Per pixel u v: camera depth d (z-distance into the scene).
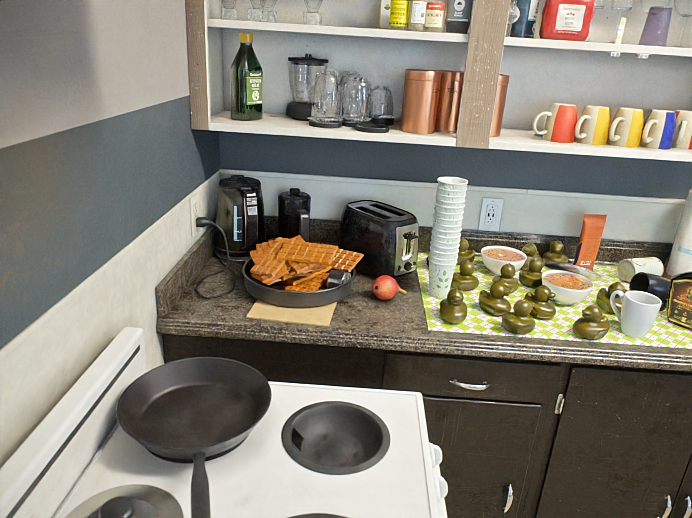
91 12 0.932
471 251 1.755
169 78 1.315
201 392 1.046
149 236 1.258
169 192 1.368
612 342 1.351
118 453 0.908
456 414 1.423
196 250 1.559
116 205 1.077
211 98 1.607
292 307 1.415
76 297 0.948
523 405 1.405
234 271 1.630
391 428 1.007
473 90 1.431
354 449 1.005
